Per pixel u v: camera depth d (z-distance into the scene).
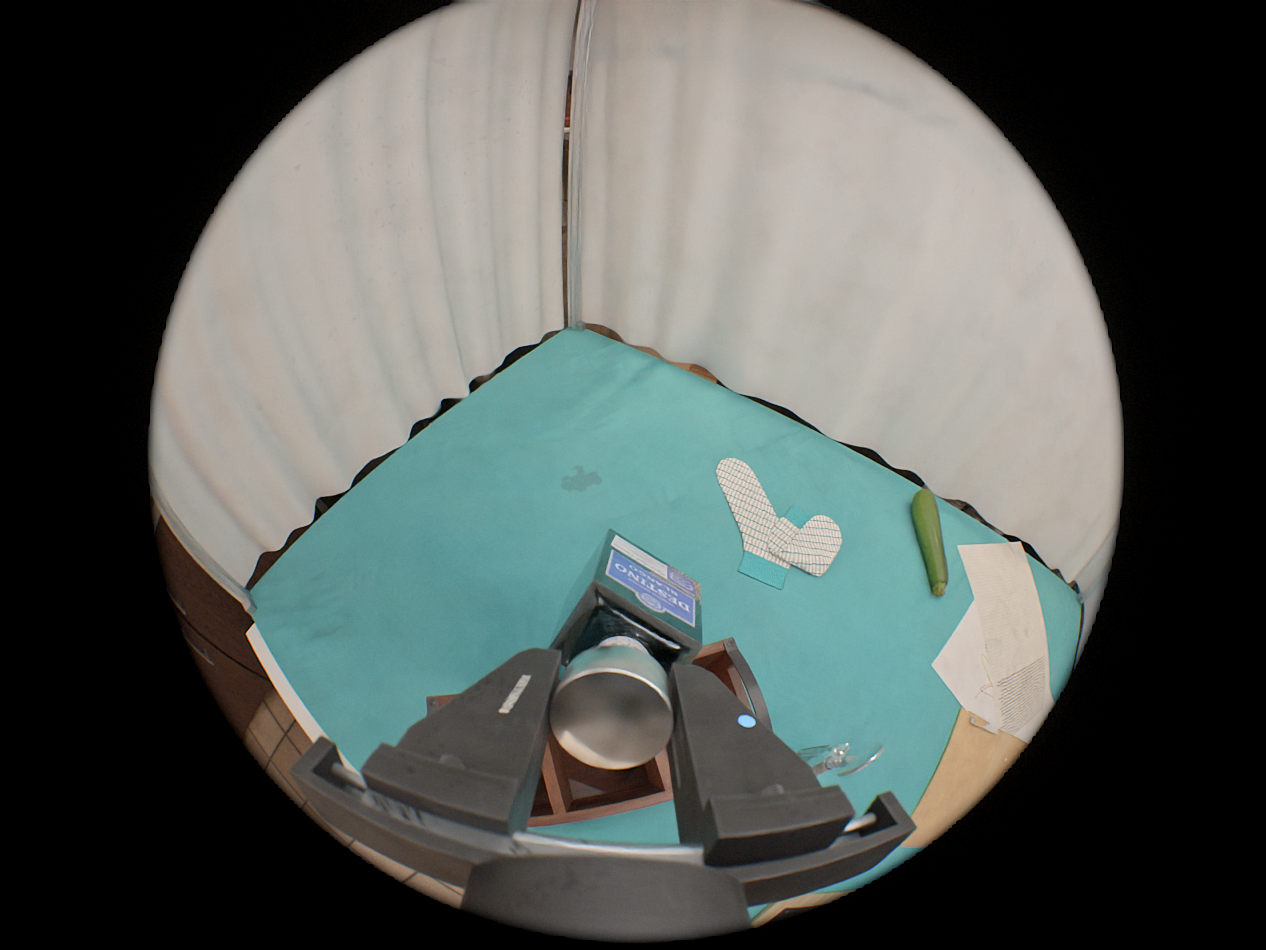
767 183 0.514
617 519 0.573
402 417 0.612
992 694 0.385
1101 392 0.316
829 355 0.645
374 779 0.053
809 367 0.690
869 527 0.597
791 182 0.489
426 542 0.515
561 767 0.315
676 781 0.097
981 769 0.289
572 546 0.538
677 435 0.696
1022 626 0.459
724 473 0.642
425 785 0.057
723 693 0.122
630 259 0.735
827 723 0.393
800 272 0.587
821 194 0.486
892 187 0.412
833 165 0.446
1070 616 0.447
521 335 0.816
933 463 0.647
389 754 0.062
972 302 0.443
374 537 0.507
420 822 0.050
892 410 0.647
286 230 0.301
